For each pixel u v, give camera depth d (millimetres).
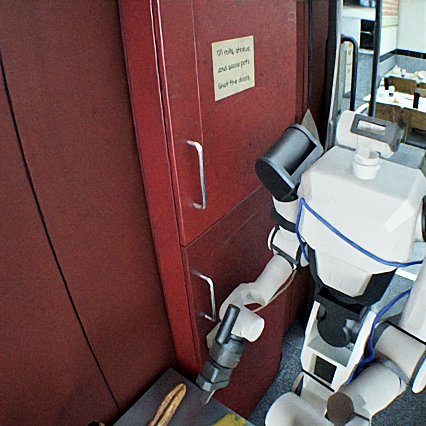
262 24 823
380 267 639
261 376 1536
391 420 1509
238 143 872
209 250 892
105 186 731
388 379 493
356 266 682
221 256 946
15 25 477
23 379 654
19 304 617
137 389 1003
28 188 583
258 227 1087
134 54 646
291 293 1979
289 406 437
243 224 1002
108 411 913
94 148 683
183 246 814
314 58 1435
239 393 1363
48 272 661
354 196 641
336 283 754
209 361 910
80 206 690
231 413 928
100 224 746
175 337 1053
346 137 637
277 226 1001
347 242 662
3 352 603
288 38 950
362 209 626
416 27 5072
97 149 689
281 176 777
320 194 682
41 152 588
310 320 944
